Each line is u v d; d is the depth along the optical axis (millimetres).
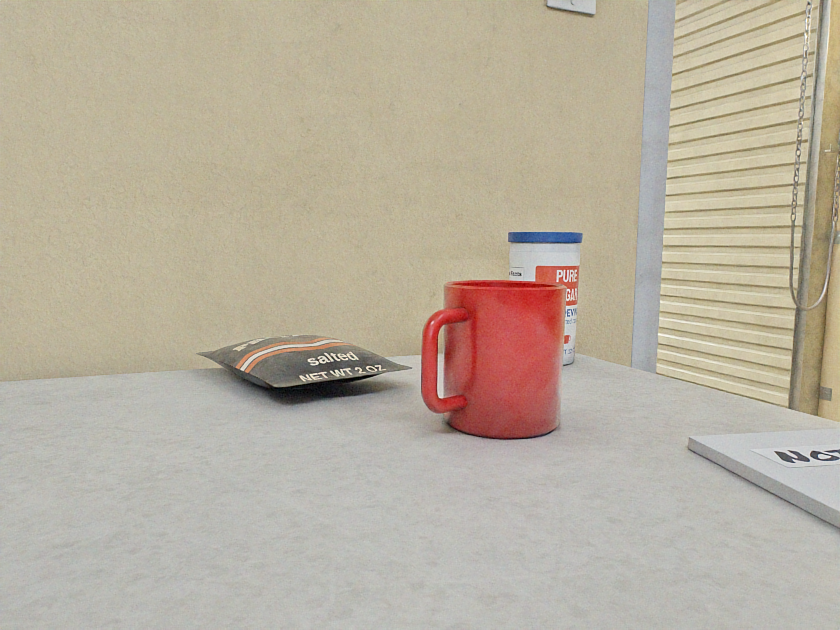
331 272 688
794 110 2478
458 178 735
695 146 2940
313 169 668
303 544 260
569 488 323
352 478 333
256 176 646
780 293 2572
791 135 2493
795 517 291
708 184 2868
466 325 400
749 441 378
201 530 272
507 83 747
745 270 2719
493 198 756
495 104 743
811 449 363
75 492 311
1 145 559
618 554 255
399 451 377
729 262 2778
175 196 619
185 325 635
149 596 221
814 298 2416
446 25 709
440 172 725
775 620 211
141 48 593
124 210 602
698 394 530
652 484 329
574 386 555
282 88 647
